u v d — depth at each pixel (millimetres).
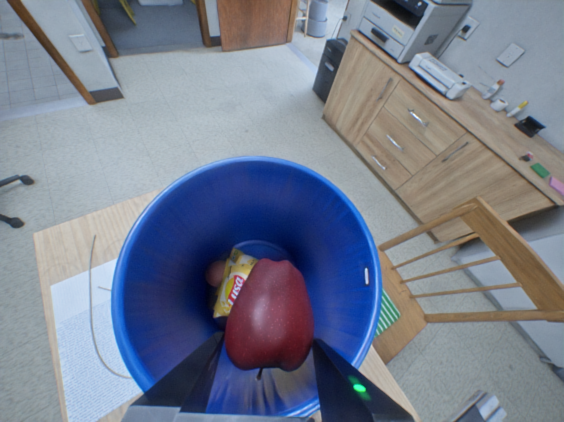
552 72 1023
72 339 402
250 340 137
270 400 183
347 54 1482
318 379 146
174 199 244
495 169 1051
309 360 241
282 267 179
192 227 319
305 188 310
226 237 469
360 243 262
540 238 1033
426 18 1037
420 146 1324
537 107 1113
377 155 1637
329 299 331
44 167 1295
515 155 998
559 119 1066
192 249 354
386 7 1219
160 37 2206
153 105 1715
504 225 554
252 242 560
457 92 1093
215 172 267
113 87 1600
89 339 406
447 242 1588
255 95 2020
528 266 538
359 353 188
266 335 138
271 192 348
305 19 2653
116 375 386
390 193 1724
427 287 1379
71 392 367
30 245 1081
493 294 1339
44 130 1420
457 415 444
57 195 1228
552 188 924
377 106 1458
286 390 196
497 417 434
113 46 1855
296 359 146
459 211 632
